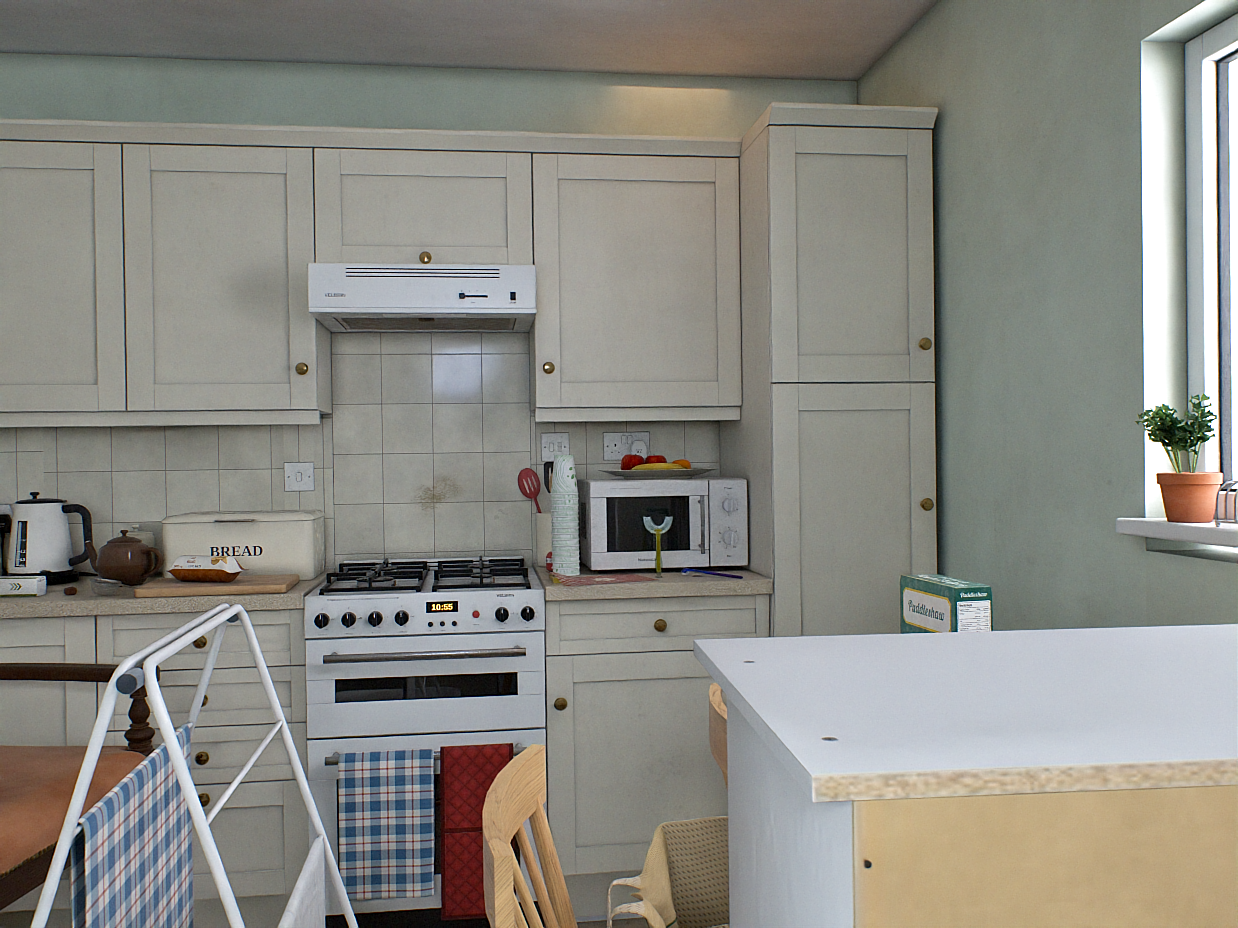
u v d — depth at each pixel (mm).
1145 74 2025
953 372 2838
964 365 2774
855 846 509
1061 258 2308
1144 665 753
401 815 2663
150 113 3223
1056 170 2323
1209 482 1867
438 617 2752
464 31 3057
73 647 2658
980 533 2699
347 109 3300
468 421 3350
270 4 2857
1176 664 755
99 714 1203
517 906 1206
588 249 3099
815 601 2871
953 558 2855
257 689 2725
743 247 3117
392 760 2665
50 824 1983
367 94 3307
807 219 2860
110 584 2733
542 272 3074
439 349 3336
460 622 2759
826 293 2869
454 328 3260
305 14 2924
